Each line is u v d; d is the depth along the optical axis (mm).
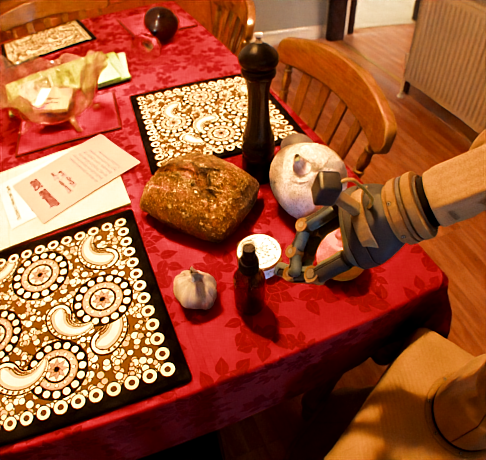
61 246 583
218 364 457
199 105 846
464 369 425
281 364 479
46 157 743
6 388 430
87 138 787
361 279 532
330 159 541
